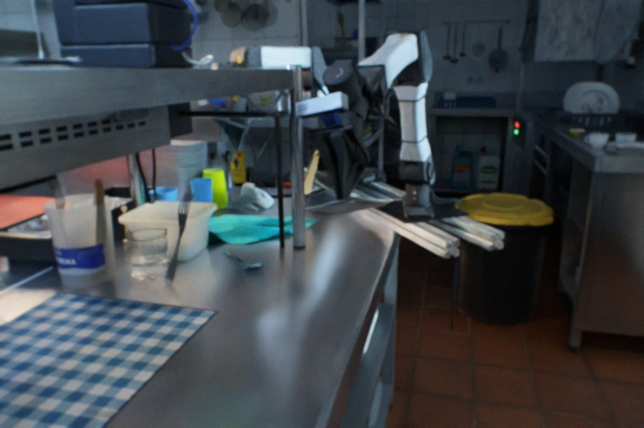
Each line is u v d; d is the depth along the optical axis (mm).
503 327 2456
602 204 2007
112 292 960
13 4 3265
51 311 885
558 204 3655
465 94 4830
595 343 2304
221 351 753
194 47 3035
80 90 458
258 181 3176
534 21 3564
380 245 1199
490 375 2073
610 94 3005
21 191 1796
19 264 1106
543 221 2290
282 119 2366
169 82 600
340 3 3468
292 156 1118
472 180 4995
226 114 1043
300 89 1079
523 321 2492
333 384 672
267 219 1322
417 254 3438
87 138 674
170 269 1001
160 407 629
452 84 4881
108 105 496
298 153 1113
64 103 440
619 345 2285
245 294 945
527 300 2449
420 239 1193
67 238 1020
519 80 4164
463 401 1913
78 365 720
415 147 1236
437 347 2287
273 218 1333
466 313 2558
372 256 1129
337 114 855
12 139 559
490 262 2389
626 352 2228
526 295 2436
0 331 818
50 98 424
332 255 1138
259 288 970
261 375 693
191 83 650
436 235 1141
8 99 384
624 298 2082
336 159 876
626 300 2082
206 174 1519
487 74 4777
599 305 2116
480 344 2307
